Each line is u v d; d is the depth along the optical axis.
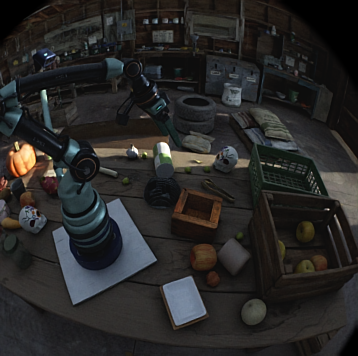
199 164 0.940
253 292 0.552
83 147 0.426
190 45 3.494
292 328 0.453
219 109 3.264
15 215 0.762
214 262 0.569
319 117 3.407
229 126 2.842
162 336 0.484
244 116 2.561
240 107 3.397
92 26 3.254
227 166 0.852
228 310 0.522
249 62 3.329
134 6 2.974
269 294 0.461
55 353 1.008
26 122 0.309
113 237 0.617
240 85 3.207
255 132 2.310
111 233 0.596
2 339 0.968
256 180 0.778
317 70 3.048
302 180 0.876
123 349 1.084
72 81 0.331
